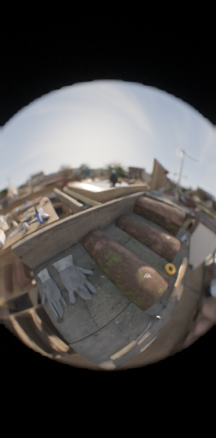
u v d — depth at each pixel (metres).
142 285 0.224
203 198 1.947
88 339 0.082
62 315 0.144
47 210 0.499
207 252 0.563
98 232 0.456
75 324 0.130
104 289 0.264
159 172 1.232
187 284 0.642
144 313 0.170
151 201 0.625
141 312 0.176
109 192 0.636
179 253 0.382
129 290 0.234
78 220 0.382
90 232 0.446
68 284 0.245
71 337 0.075
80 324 0.134
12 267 0.477
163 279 0.225
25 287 0.386
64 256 0.372
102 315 0.176
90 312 0.182
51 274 0.282
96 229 0.510
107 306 0.207
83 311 0.182
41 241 0.276
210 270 0.604
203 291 0.398
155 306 0.185
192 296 0.450
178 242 0.366
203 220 0.594
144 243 0.451
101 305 0.209
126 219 0.563
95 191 0.616
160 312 0.156
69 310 0.174
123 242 0.469
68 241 0.391
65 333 0.084
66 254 0.383
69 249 0.410
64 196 0.616
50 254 0.335
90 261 0.365
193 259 0.790
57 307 0.162
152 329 0.101
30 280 0.457
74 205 0.501
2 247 0.185
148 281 0.228
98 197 0.597
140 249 0.428
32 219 0.394
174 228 0.497
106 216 0.521
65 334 0.079
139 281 0.237
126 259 0.312
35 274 0.256
